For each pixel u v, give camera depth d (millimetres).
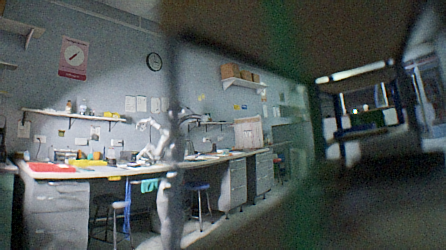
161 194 1565
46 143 2175
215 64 4195
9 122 2052
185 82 3569
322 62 579
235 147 3421
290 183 134
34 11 2579
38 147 2118
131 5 3192
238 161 2503
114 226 1560
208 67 4038
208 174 2579
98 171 1596
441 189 132
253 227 320
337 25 361
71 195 1412
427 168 171
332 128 3646
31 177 1351
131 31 3288
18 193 1570
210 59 4150
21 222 1369
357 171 299
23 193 1448
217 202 2336
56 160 1960
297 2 305
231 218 2176
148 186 1711
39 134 2170
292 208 124
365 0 275
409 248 85
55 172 1413
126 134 2706
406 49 409
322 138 715
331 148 3534
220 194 2345
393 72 665
